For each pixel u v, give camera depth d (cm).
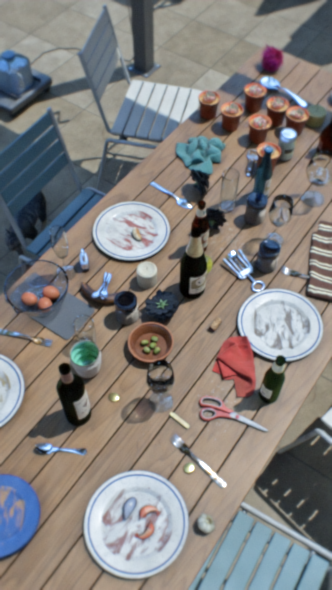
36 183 237.4
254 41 402.0
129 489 158.0
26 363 179.4
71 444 165.6
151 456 164.1
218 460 163.9
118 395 173.7
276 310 191.1
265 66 260.0
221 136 237.5
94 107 360.7
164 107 292.8
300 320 189.2
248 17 417.9
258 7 425.2
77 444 165.6
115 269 199.7
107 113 357.8
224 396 174.6
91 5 422.4
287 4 428.1
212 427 169.2
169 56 390.7
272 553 178.9
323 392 258.1
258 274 199.7
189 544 151.6
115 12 418.1
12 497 155.0
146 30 355.9
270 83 256.3
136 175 224.4
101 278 197.5
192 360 181.0
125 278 197.7
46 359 180.2
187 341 185.8
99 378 177.1
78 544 151.0
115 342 184.0
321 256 203.4
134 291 194.8
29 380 176.2
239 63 388.0
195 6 424.3
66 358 180.6
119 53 289.9
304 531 225.8
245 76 259.4
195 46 397.5
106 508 155.2
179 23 412.1
